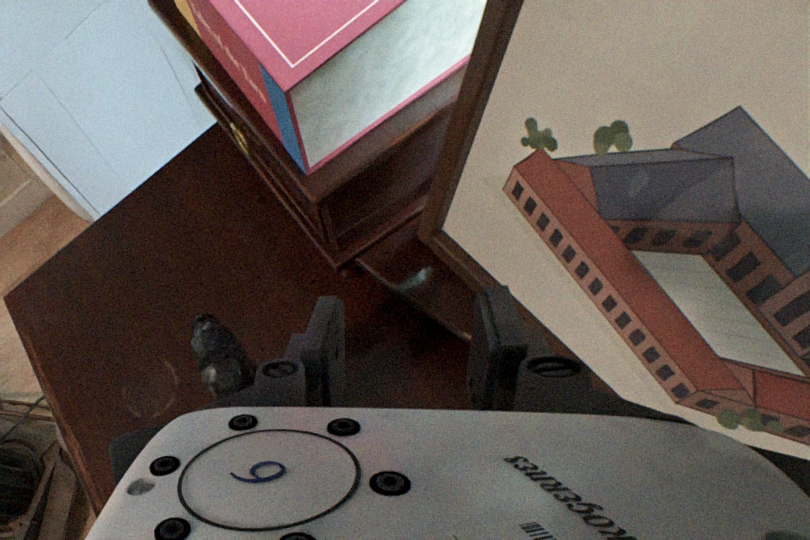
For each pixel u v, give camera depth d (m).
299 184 0.330
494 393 0.126
